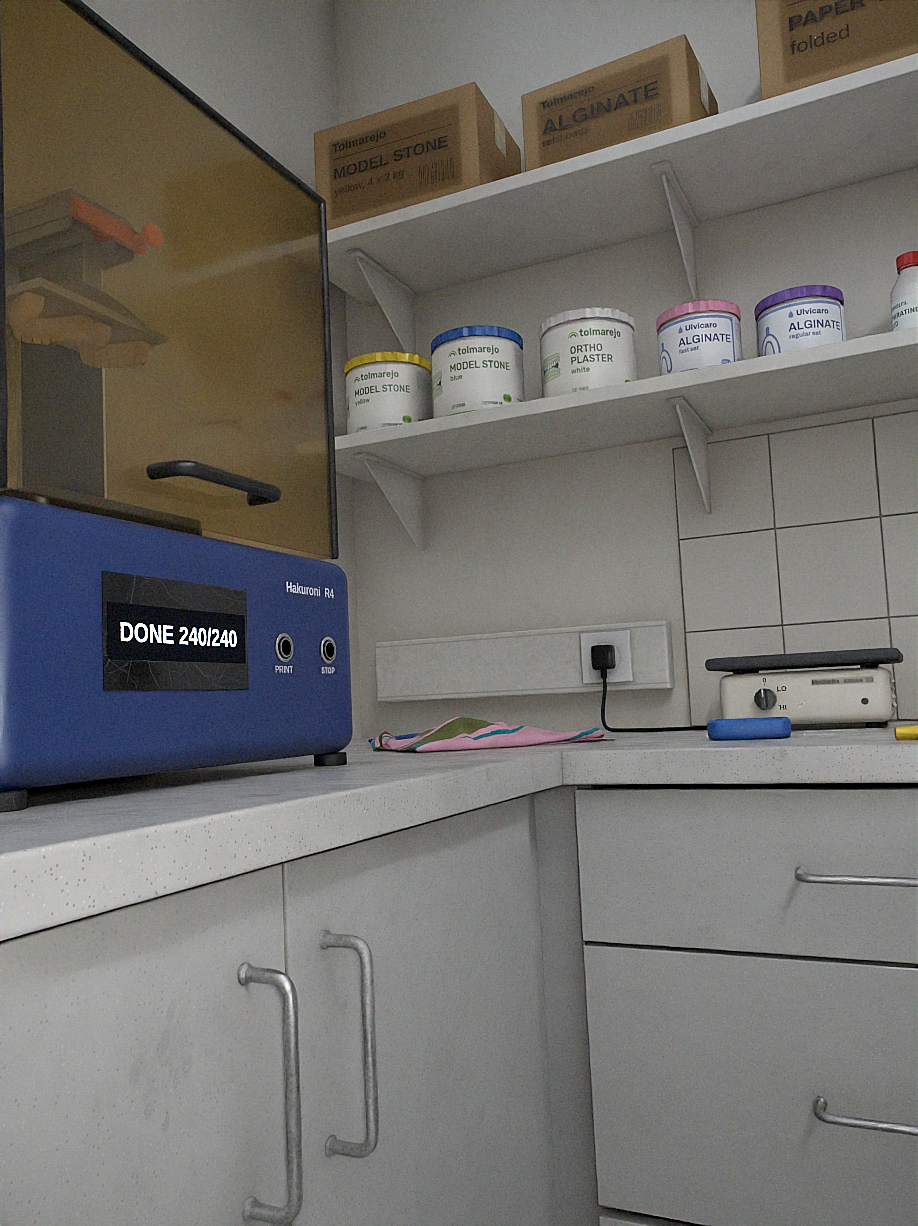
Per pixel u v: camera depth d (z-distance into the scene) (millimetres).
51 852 425
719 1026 957
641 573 1630
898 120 1358
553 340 1520
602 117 1467
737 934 955
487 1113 839
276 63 1764
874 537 1470
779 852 942
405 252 1673
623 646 1582
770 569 1532
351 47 1946
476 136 1552
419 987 749
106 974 474
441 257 1697
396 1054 711
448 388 1556
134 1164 481
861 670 1247
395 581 1832
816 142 1401
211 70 1590
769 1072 935
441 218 1563
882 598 1460
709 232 1615
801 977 928
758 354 1446
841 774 904
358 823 650
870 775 893
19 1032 428
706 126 1363
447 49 1851
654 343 1644
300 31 1847
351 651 1834
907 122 1364
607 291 1685
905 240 1486
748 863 954
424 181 1585
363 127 1637
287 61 1797
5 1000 423
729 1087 950
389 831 687
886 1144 889
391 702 1820
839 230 1527
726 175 1476
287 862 611
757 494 1547
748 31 1608
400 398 1636
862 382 1375
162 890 483
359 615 1862
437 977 777
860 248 1513
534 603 1709
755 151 1415
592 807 1025
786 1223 921
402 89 1889
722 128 1354
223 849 526
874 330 1497
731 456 1568
